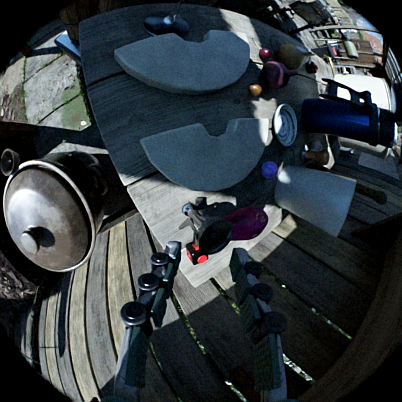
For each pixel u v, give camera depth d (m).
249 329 0.061
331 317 0.169
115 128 0.138
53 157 0.209
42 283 0.299
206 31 0.125
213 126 0.202
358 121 0.173
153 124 0.160
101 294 0.372
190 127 0.162
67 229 0.199
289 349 0.155
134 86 0.127
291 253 0.360
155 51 0.101
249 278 0.087
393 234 0.152
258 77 0.203
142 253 0.525
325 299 0.213
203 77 0.142
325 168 0.347
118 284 0.407
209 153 0.188
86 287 0.410
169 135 0.154
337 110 0.210
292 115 0.258
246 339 0.209
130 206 0.932
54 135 0.489
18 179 0.113
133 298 0.354
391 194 0.310
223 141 0.192
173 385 0.125
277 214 0.393
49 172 0.171
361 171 0.538
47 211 0.164
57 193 0.180
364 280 0.184
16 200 0.110
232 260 0.119
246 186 0.282
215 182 0.210
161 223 0.216
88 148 0.487
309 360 0.111
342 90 0.257
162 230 0.221
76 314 0.283
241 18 0.126
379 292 0.112
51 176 0.171
